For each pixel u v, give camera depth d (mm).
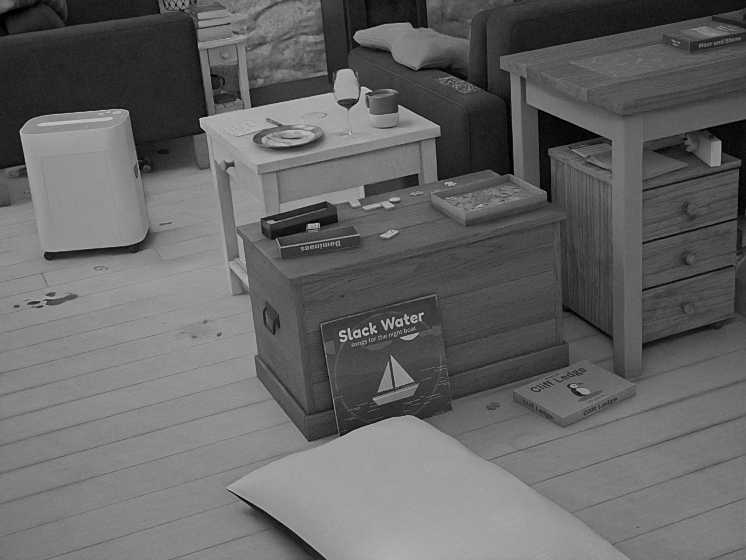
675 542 2656
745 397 3181
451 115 3717
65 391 3523
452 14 6616
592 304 3532
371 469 2709
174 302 4026
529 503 2571
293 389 3217
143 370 3602
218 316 3899
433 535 2457
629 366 3305
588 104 3195
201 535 2825
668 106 3091
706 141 3300
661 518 2738
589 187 3400
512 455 3022
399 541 2455
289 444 3156
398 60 4054
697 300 3428
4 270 4404
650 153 3399
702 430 3054
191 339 3764
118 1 5685
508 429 3134
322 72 6431
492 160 3701
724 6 3885
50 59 4878
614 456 2980
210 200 4900
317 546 2620
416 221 3250
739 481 2842
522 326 3317
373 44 4246
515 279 3256
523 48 3654
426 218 3264
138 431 3281
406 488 2621
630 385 3227
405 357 3163
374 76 4202
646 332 3394
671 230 3309
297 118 3752
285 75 6354
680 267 3364
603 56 3400
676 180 3264
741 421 3077
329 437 3171
